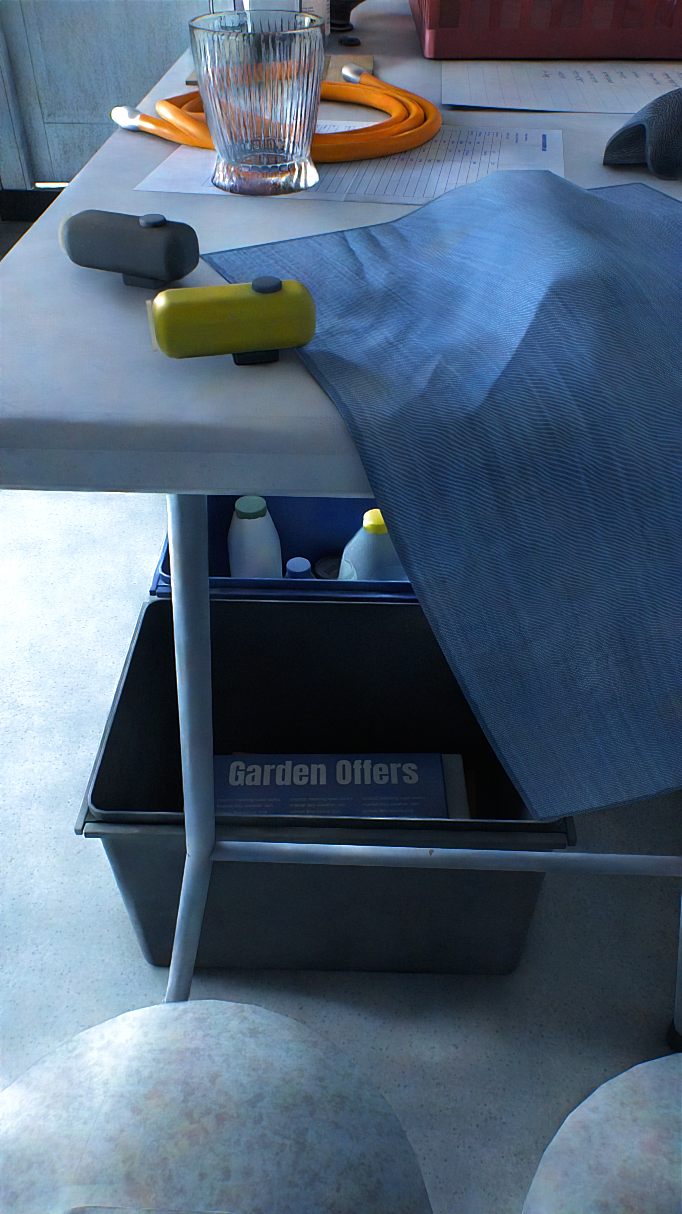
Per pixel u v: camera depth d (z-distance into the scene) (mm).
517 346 422
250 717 1136
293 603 1021
